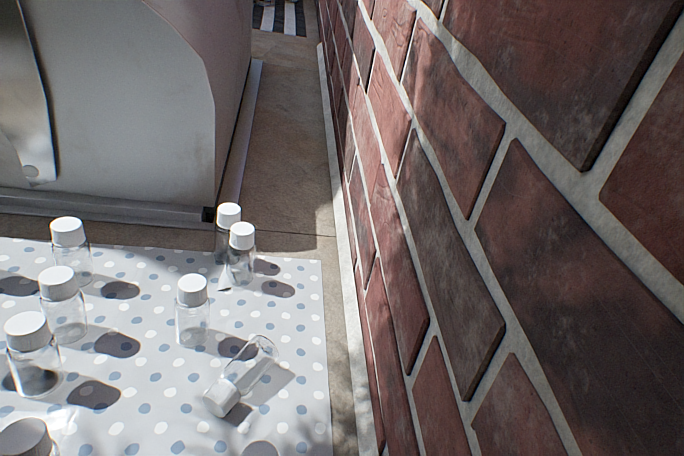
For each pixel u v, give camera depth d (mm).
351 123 811
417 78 438
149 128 635
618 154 183
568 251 200
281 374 518
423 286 377
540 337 213
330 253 701
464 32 339
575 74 209
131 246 642
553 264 209
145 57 584
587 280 187
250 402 485
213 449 444
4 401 453
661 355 153
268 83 1209
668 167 159
